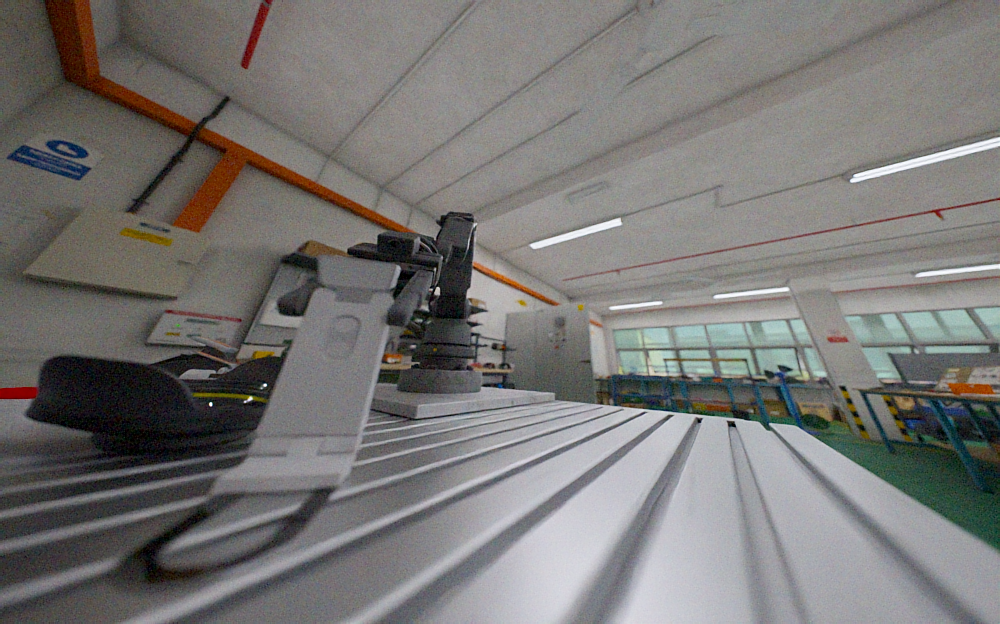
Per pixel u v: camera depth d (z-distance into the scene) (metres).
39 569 0.065
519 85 1.686
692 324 6.753
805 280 4.037
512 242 3.743
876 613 0.060
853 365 3.463
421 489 0.114
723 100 1.735
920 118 1.809
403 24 1.406
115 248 1.267
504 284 4.161
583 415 0.332
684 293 5.068
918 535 0.092
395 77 1.664
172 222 1.510
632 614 0.058
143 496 0.101
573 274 4.875
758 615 0.064
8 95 1.118
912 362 3.177
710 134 1.742
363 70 1.631
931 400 1.977
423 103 1.822
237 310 1.648
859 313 5.172
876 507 0.112
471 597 0.061
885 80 1.398
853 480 0.142
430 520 0.091
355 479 0.122
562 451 0.191
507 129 1.996
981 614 0.061
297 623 0.053
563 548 0.079
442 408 0.291
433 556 0.074
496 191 2.690
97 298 1.266
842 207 2.756
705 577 0.069
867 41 1.390
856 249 3.613
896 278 4.557
